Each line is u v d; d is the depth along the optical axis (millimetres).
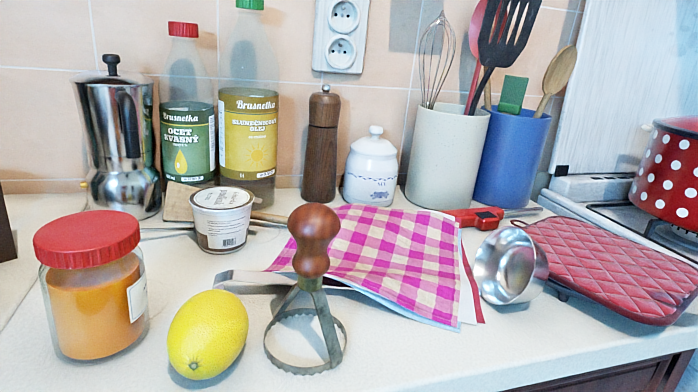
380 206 613
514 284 435
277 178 657
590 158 722
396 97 668
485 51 514
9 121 518
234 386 294
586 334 386
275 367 314
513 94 624
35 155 541
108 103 449
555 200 694
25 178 548
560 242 502
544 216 653
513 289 433
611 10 640
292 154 650
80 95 447
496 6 488
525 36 518
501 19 498
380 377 314
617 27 654
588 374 428
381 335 358
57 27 498
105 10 506
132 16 517
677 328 408
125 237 286
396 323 375
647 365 469
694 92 752
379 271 437
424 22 635
